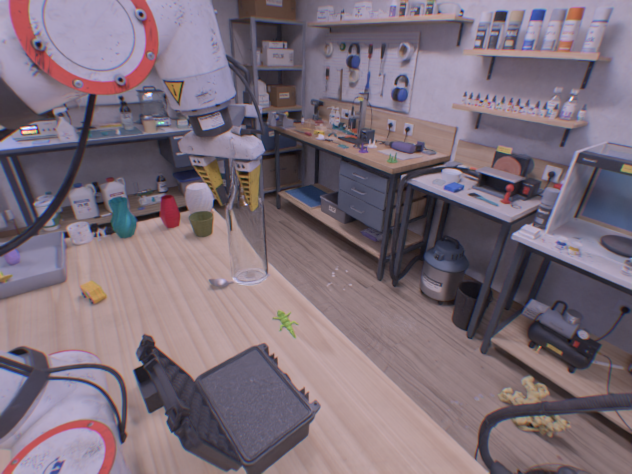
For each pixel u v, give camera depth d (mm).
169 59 346
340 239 3080
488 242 2352
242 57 3524
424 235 2706
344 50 2957
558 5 1693
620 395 741
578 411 784
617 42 1552
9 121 217
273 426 560
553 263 2039
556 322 1682
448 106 2329
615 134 1646
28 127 2408
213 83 371
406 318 2191
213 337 820
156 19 315
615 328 1858
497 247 1746
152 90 2906
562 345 1682
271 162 3697
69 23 202
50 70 205
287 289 995
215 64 365
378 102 2799
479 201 1754
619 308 1812
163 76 364
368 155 2310
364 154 2329
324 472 564
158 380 486
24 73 204
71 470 365
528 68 1877
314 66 3382
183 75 355
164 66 353
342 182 2553
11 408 392
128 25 220
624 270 1291
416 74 2467
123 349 777
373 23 2443
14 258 1039
